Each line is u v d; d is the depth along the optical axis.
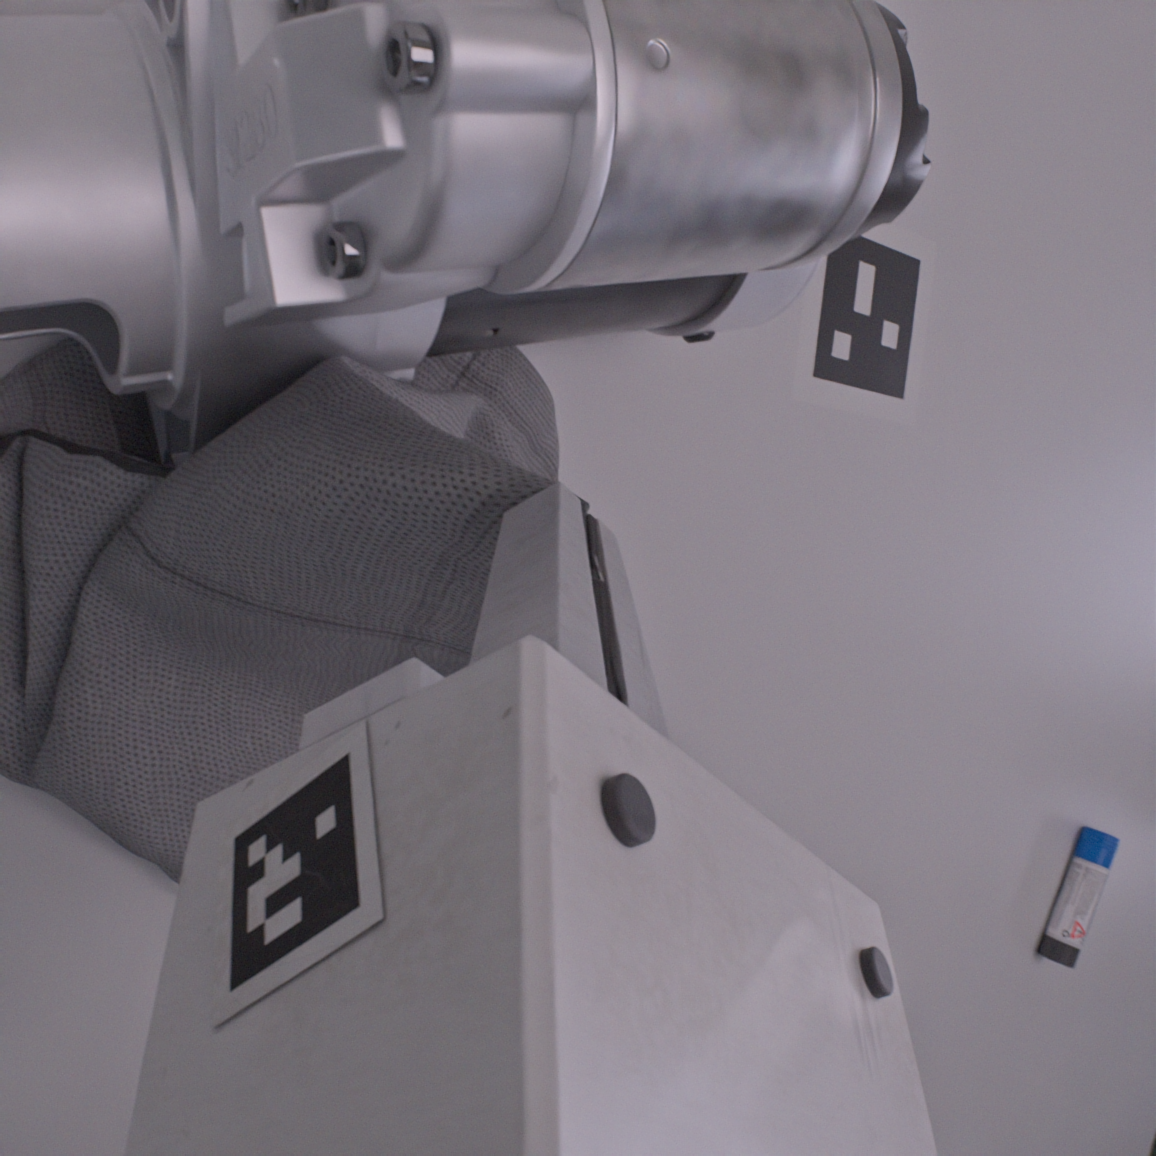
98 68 0.176
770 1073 0.080
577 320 0.268
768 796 0.444
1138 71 0.560
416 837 0.075
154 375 0.212
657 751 0.090
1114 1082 0.769
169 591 0.224
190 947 0.086
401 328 0.227
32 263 0.172
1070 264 0.536
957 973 0.573
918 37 0.435
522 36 0.138
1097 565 0.601
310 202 0.173
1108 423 0.586
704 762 0.416
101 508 0.228
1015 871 0.596
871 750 0.485
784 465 0.419
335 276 0.170
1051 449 0.548
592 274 0.178
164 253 0.186
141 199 0.179
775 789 0.446
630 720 0.088
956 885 0.555
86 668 0.240
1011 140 0.488
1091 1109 0.749
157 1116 0.075
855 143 0.185
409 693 0.089
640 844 0.077
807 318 0.415
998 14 0.470
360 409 0.193
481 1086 0.059
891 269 0.444
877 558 0.466
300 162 0.147
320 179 0.157
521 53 0.138
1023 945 0.620
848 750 0.474
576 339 0.348
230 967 0.080
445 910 0.069
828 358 0.426
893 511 0.468
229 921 0.084
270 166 0.156
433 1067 0.062
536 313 0.254
